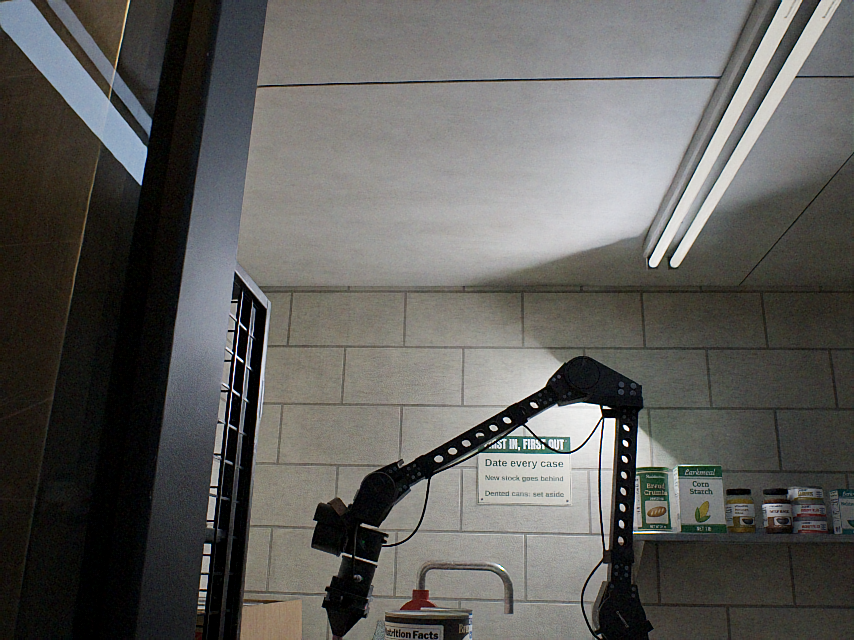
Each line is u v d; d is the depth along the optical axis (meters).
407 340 2.579
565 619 2.262
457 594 2.309
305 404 2.536
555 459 2.414
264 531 2.413
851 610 2.205
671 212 1.954
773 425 2.395
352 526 1.212
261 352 1.173
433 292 2.627
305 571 2.365
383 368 2.554
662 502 2.163
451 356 2.549
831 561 2.253
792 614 2.215
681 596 2.257
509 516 2.370
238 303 1.196
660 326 2.526
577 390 1.265
